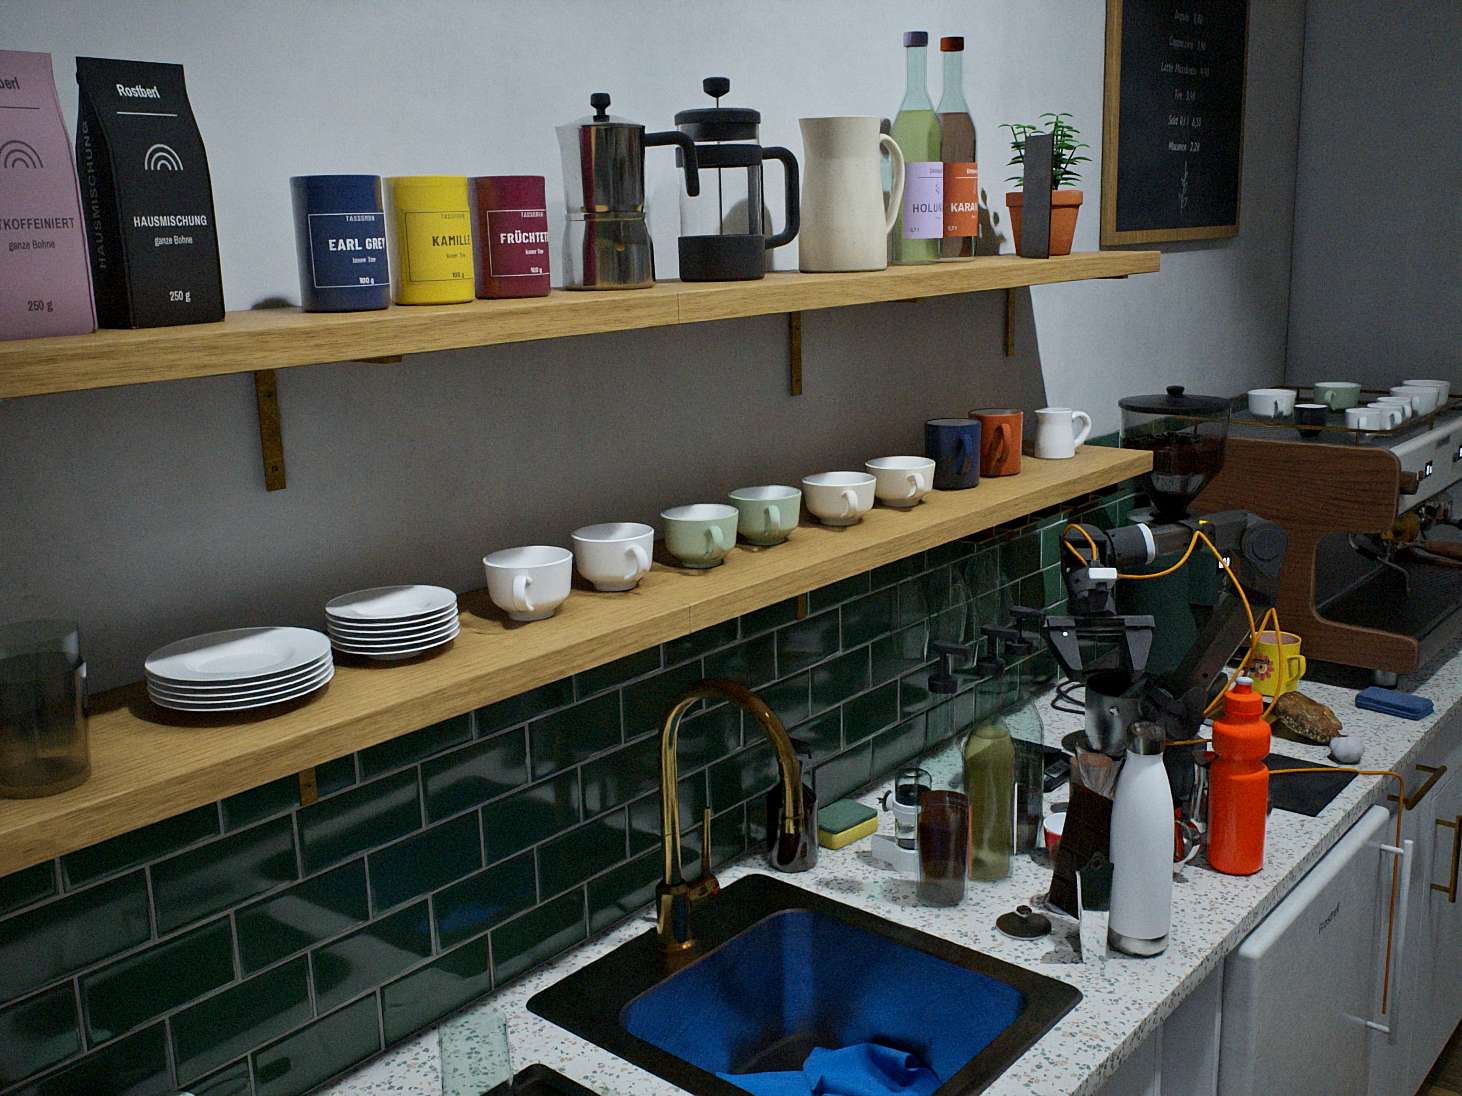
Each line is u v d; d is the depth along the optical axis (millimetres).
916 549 1769
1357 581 2863
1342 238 3231
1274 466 2542
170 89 1092
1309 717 2299
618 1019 1558
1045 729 2395
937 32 2087
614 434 1676
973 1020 1649
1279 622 2590
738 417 1846
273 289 1312
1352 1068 2158
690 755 1841
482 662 1278
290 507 1353
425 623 1284
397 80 1387
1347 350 3270
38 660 1187
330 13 1322
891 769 2223
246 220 1282
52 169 995
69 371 940
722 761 1895
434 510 1486
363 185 1188
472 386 1504
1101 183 2541
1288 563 2558
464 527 1519
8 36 1109
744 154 1551
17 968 1196
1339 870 1973
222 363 1023
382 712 1170
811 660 2023
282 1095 1418
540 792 1642
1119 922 1657
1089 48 2447
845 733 2111
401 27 1383
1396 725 2366
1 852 944
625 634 1382
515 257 1331
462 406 1497
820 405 1980
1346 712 2433
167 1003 1308
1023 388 2415
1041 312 2431
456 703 1229
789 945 1799
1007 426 2058
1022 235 2045
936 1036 1687
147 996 1292
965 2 2134
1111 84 2488
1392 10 3075
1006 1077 1437
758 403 1874
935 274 1726
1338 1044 2080
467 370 1496
